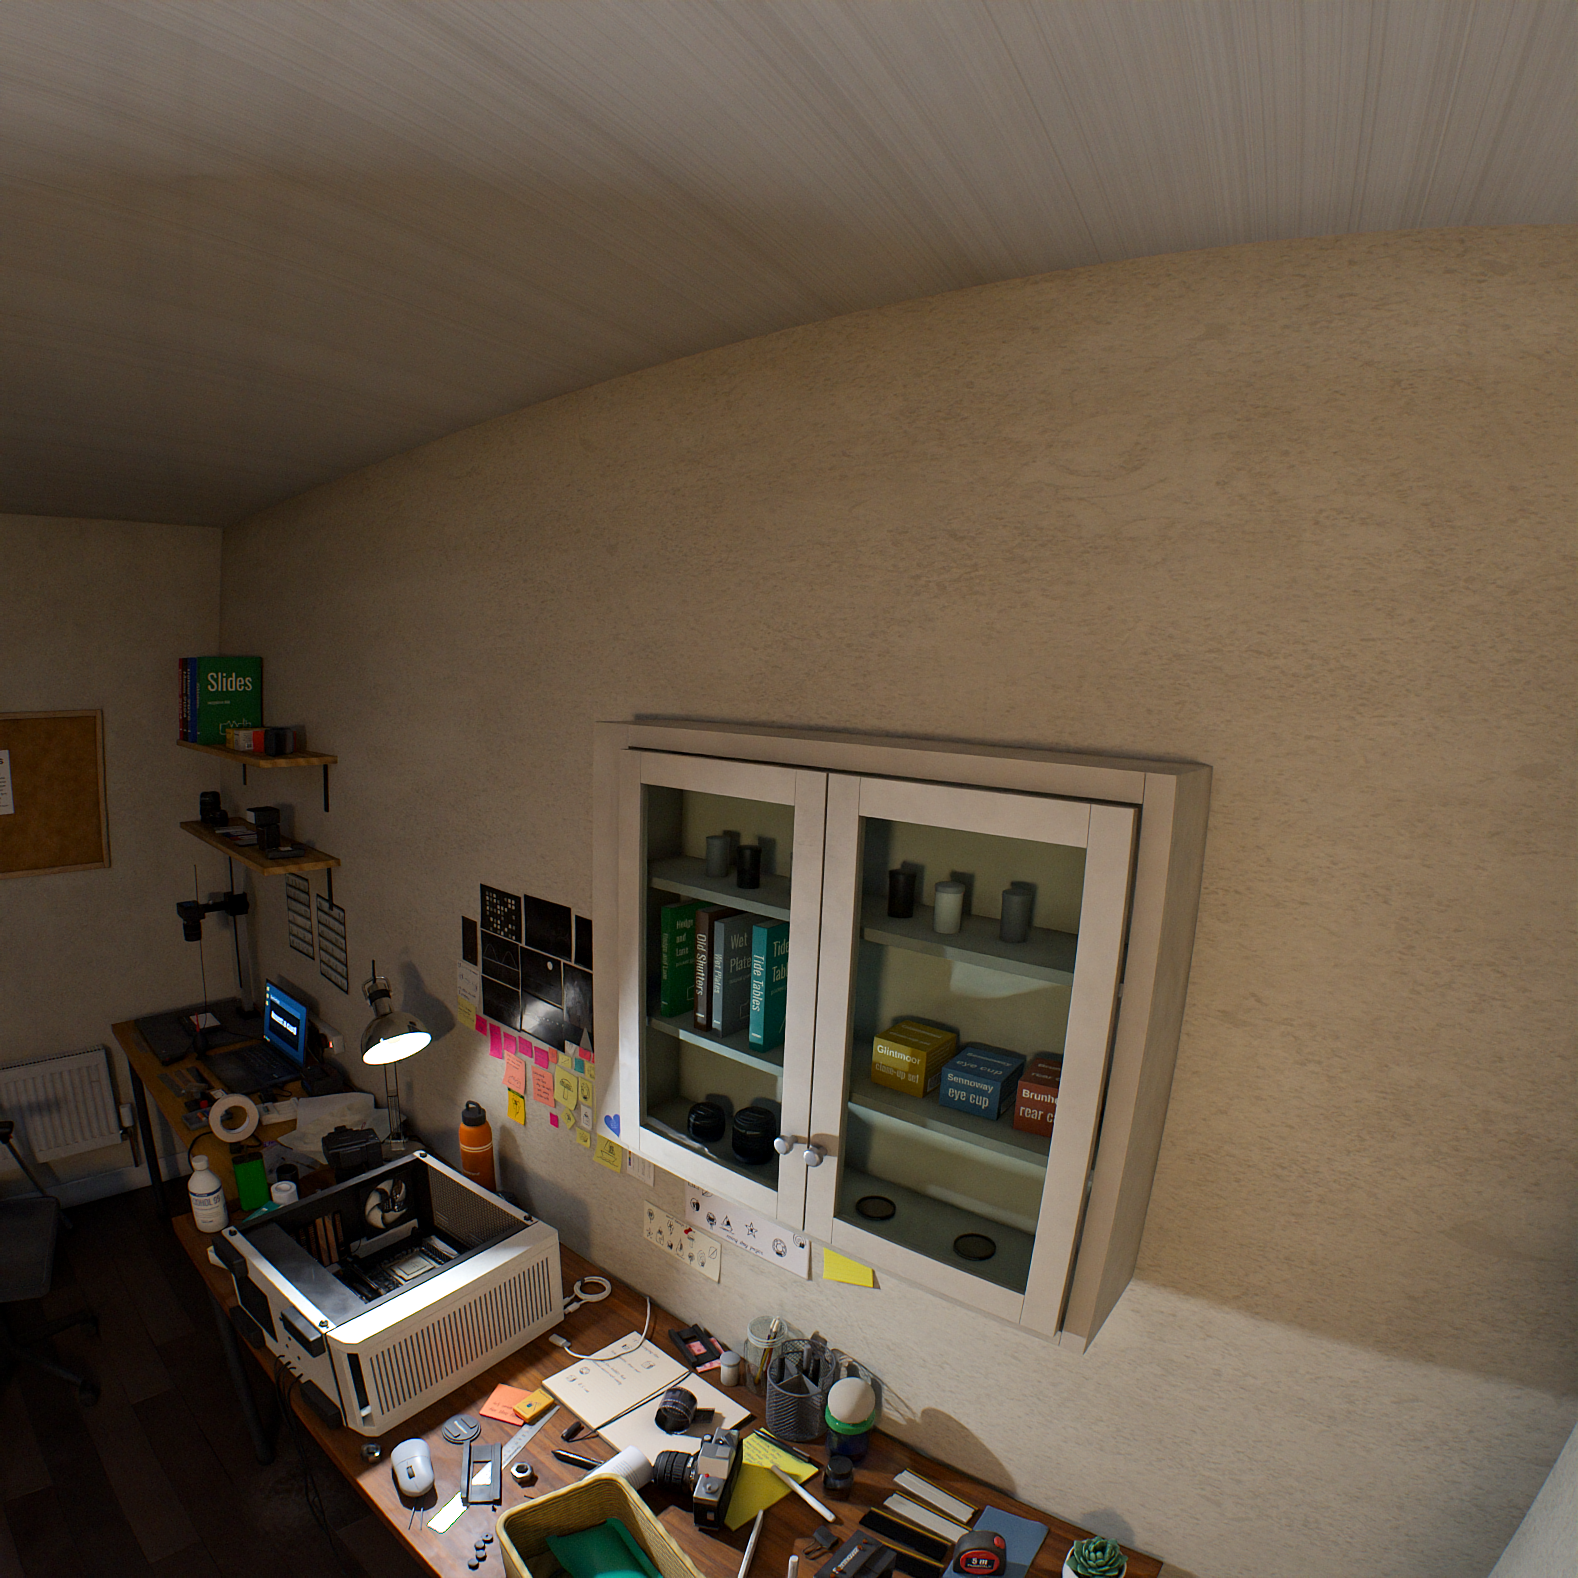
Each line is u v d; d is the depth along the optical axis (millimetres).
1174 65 544
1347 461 781
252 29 492
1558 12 353
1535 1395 662
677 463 1364
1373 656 787
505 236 909
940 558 1092
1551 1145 679
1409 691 766
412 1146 1998
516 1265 1363
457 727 1812
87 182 651
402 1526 955
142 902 2721
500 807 1727
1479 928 732
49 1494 1349
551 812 1621
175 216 760
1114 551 952
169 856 2792
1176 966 861
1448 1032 753
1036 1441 1067
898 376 1105
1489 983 726
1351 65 488
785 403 1223
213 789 2907
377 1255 1527
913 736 1137
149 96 544
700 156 751
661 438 1383
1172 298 873
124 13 433
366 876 2149
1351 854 814
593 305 1127
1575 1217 657
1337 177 646
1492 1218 715
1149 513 922
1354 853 812
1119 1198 822
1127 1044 805
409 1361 1172
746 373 1264
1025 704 1037
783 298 1100
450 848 1863
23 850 2364
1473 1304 720
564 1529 961
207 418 1528
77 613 2448
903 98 642
